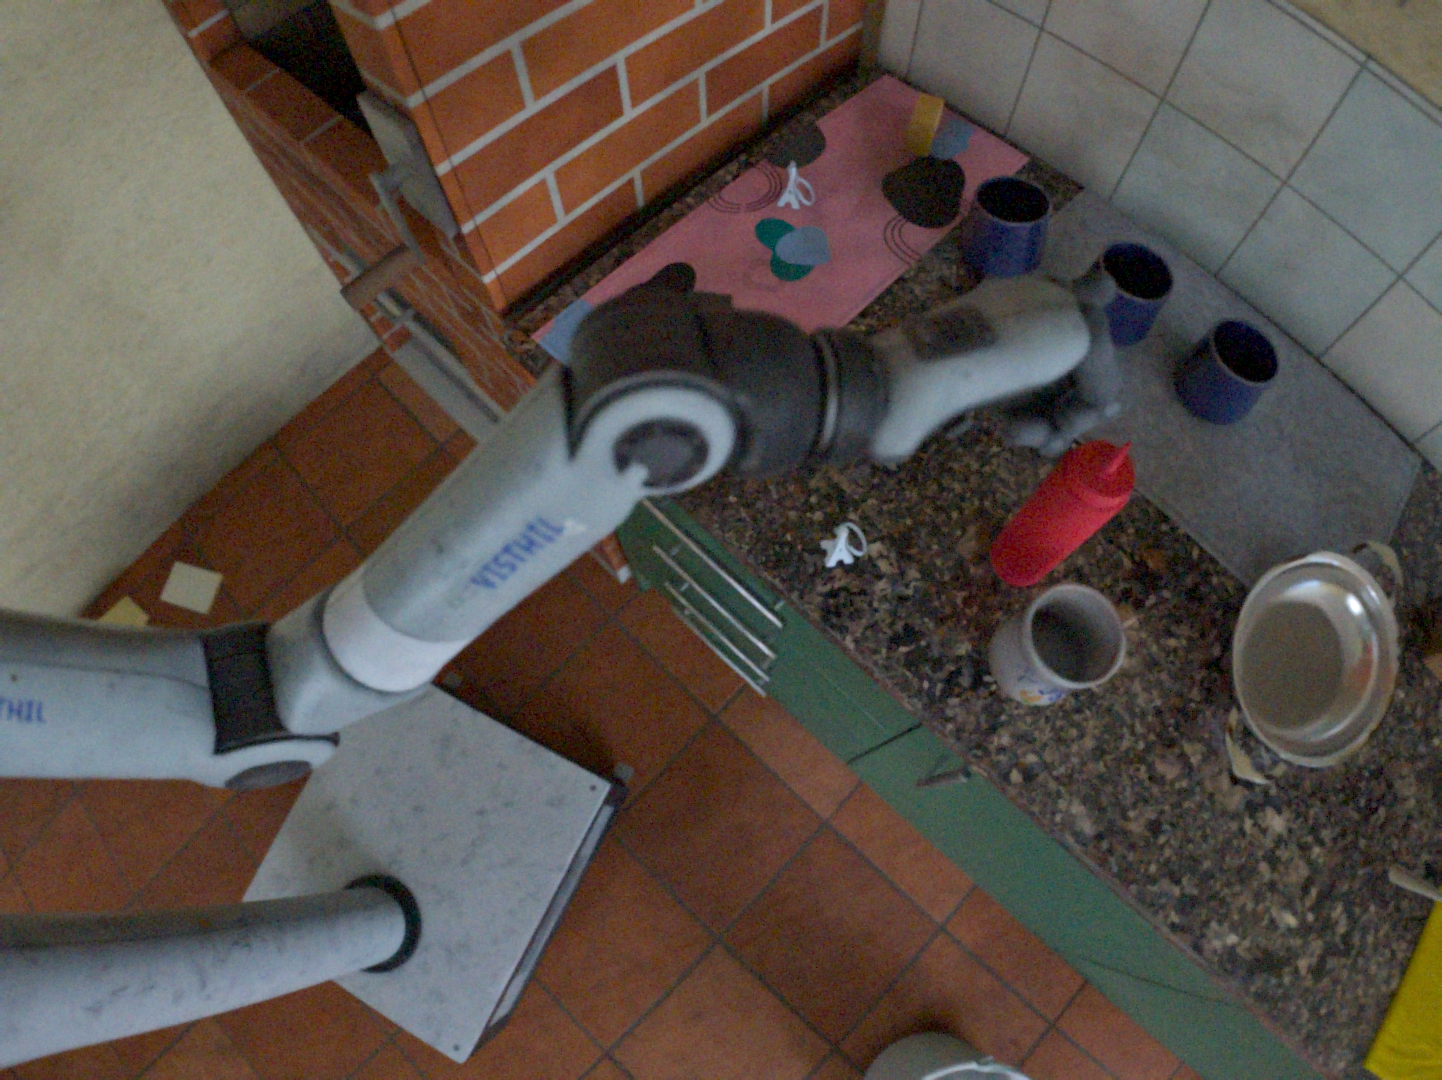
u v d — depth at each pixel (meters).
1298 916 0.500
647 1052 1.235
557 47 0.558
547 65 0.564
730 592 0.960
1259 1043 0.665
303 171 0.957
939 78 0.820
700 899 1.340
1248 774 0.506
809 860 1.365
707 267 0.741
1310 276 0.645
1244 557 0.614
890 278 0.734
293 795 1.408
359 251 1.077
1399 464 0.649
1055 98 0.730
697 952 1.304
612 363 0.286
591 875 1.358
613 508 0.323
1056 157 0.786
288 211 1.370
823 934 1.313
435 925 1.054
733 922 1.325
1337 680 0.567
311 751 0.444
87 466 1.348
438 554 0.350
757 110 0.816
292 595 1.571
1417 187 0.492
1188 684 0.578
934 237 0.756
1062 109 0.734
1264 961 0.489
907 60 0.833
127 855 1.346
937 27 0.768
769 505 0.643
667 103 0.701
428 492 1.662
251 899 1.060
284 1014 1.242
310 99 0.888
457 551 0.344
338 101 1.165
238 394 1.568
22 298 1.028
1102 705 0.574
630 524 1.129
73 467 1.320
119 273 1.162
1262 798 0.539
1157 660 0.586
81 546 1.447
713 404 0.291
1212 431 0.662
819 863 1.362
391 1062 1.217
